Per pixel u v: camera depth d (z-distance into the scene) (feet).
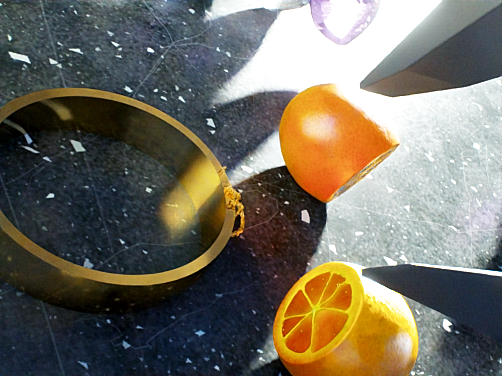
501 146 1.058
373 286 0.632
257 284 0.721
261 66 0.902
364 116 0.758
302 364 0.625
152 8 0.866
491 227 0.945
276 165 0.822
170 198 0.727
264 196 0.788
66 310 0.613
